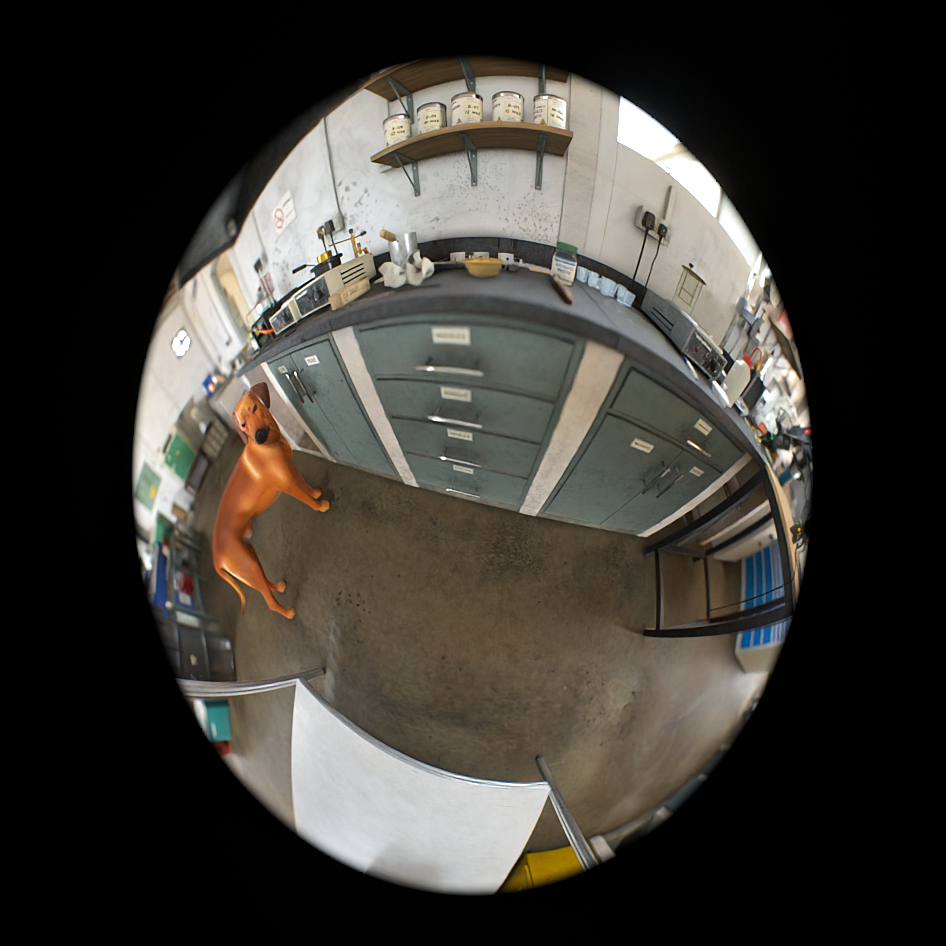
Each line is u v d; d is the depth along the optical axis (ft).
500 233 1.612
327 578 2.676
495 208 1.351
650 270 1.070
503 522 3.186
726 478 0.972
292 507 3.322
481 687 2.006
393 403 1.889
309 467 3.849
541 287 1.060
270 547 2.805
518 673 2.078
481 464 2.374
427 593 2.678
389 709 1.755
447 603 2.611
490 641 2.335
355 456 3.205
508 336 1.117
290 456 2.248
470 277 1.169
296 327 1.391
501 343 1.170
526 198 1.158
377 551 2.968
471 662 2.194
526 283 1.094
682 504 1.699
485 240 1.674
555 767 1.157
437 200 1.323
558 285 0.993
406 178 1.026
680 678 1.225
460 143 0.602
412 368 1.496
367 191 1.071
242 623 1.715
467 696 1.941
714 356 0.590
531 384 1.355
